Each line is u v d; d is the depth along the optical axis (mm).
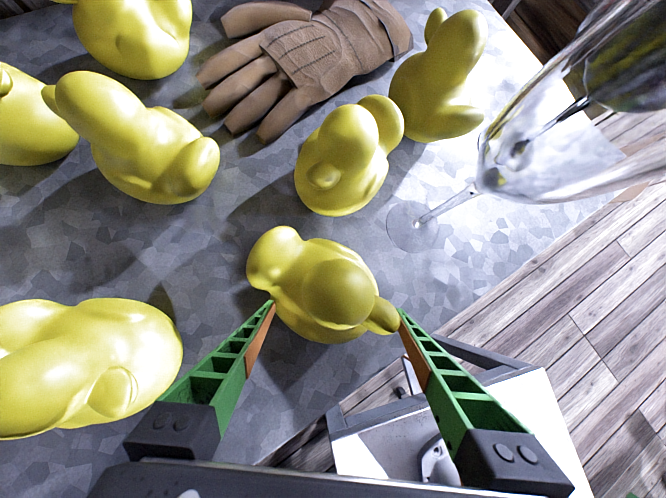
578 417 1046
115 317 134
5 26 215
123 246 186
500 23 284
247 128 214
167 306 181
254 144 217
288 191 210
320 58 211
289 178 213
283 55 202
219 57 202
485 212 227
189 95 220
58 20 222
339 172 148
